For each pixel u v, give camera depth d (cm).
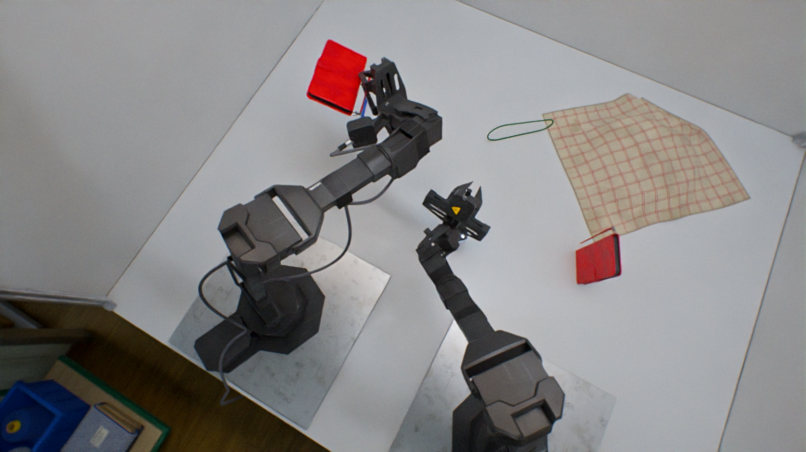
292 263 91.1
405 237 93.3
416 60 107.2
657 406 81.7
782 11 75.9
